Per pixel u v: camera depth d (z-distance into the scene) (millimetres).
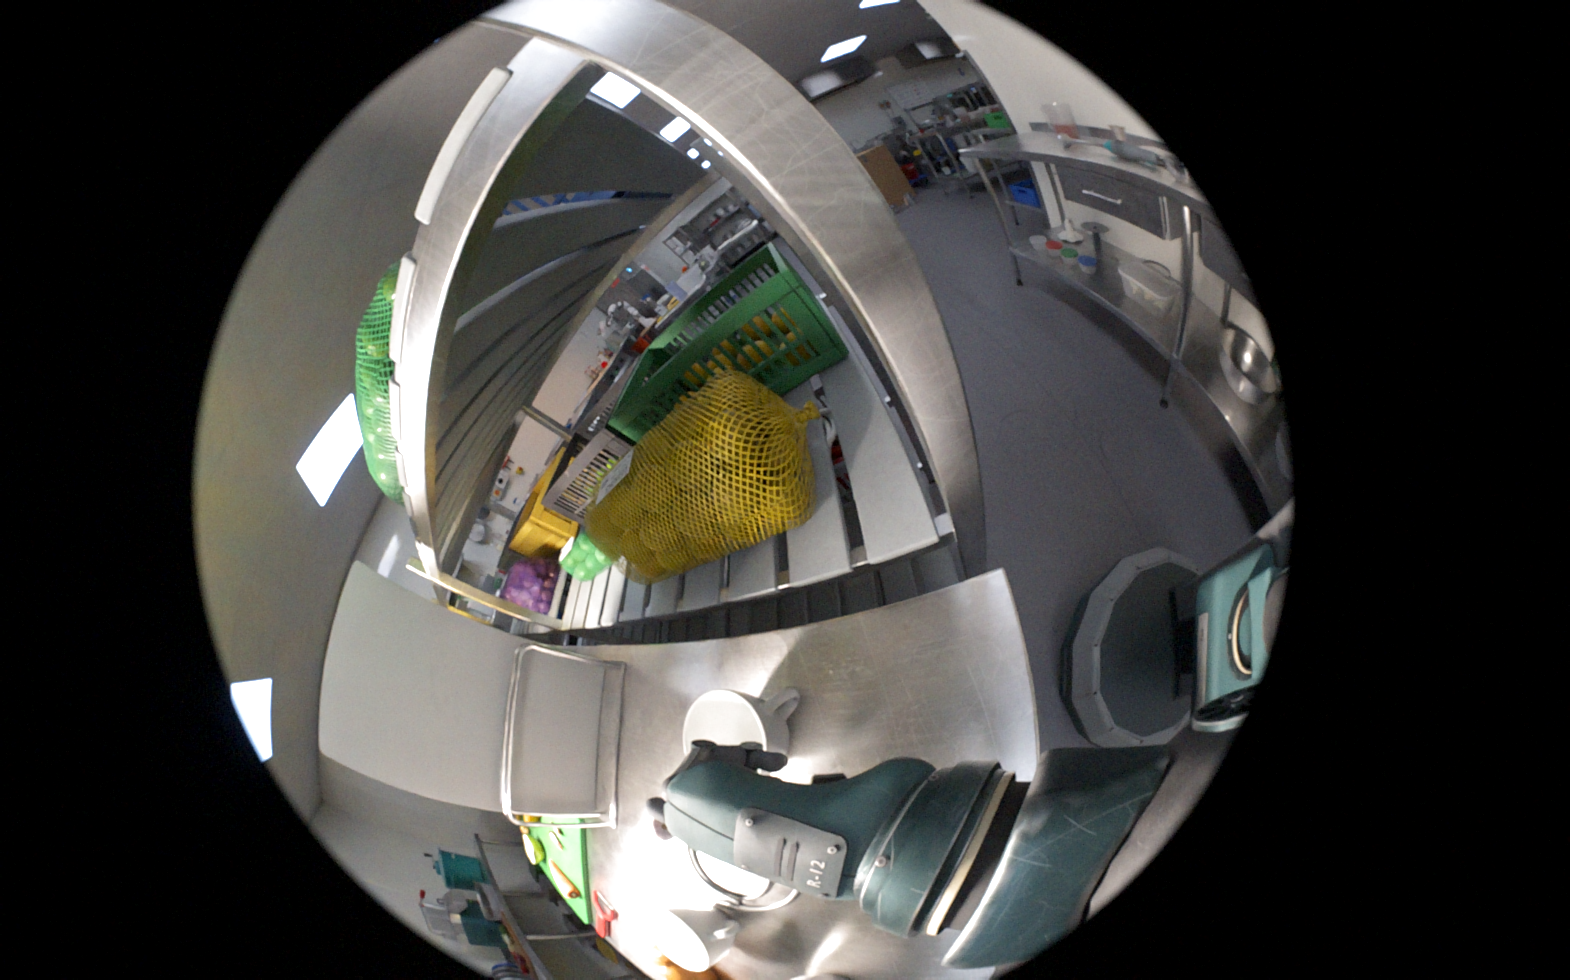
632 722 356
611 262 475
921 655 194
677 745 290
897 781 59
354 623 156
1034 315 977
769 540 363
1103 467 600
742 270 539
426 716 189
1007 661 145
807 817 60
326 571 788
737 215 5788
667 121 1407
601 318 5265
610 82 512
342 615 143
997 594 174
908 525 255
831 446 751
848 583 656
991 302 1210
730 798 75
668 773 272
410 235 499
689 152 2641
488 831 967
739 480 304
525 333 315
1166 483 363
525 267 167
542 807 233
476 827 910
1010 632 154
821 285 567
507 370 353
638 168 166
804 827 57
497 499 2752
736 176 376
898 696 188
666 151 167
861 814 54
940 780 50
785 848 53
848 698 213
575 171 102
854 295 86
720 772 90
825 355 416
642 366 648
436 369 107
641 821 245
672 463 302
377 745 101
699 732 231
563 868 224
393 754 114
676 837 73
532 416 856
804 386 465
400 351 84
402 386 102
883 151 2053
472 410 293
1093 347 693
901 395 132
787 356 447
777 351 419
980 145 499
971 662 164
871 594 606
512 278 161
